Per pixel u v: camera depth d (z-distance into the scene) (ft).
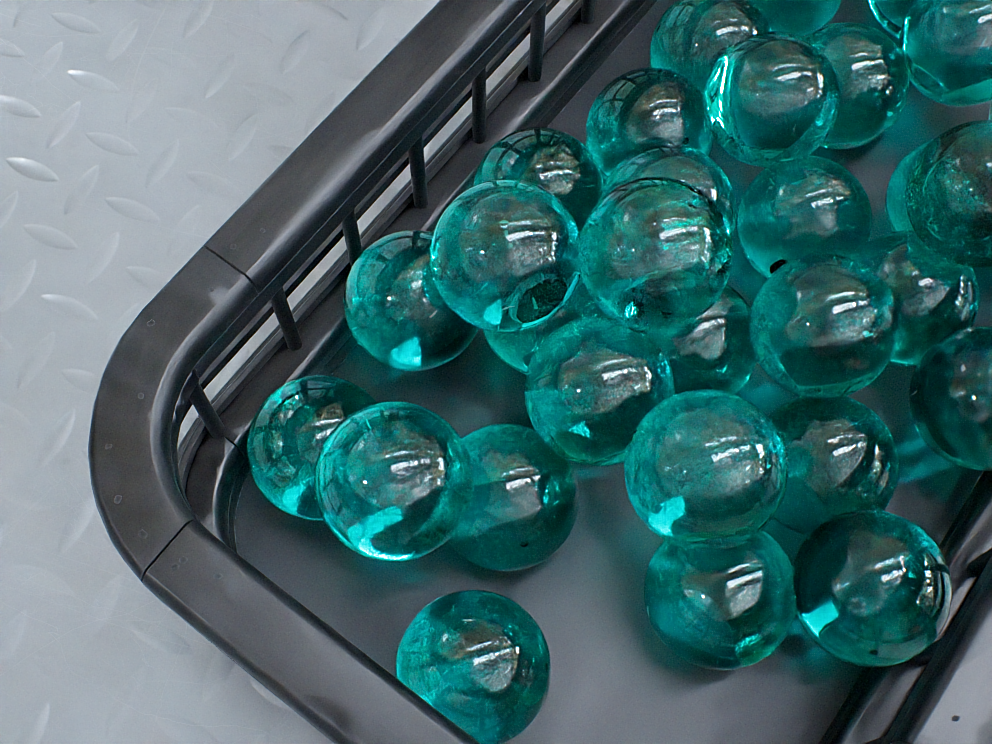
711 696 1.546
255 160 1.886
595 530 1.635
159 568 1.208
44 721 1.538
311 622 1.189
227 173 1.876
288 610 1.192
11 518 1.649
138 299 1.786
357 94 1.444
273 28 1.992
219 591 1.199
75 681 1.559
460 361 1.737
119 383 1.290
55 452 1.688
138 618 1.594
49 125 1.913
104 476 1.247
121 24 1.995
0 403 1.718
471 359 1.738
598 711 1.538
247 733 1.534
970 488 1.661
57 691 1.554
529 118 1.817
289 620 1.188
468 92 1.687
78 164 1.883
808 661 1.564
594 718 1.535
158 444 1.267
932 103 1.924
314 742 1.530
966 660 1.173
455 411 1.705
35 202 1.854
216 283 1.340
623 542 1.629
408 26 1.994
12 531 1.641
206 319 1.323
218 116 1.920
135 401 1.282
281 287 1.416
